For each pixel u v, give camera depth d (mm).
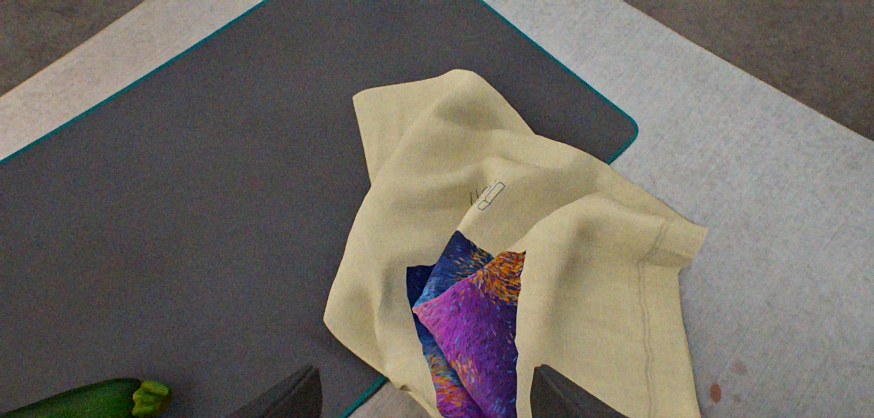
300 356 492
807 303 525
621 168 570
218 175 552
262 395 111
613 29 633
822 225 553
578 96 597
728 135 587
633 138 580
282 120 577
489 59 611
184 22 619
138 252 523
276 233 532
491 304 484
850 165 578
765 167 575
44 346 492
